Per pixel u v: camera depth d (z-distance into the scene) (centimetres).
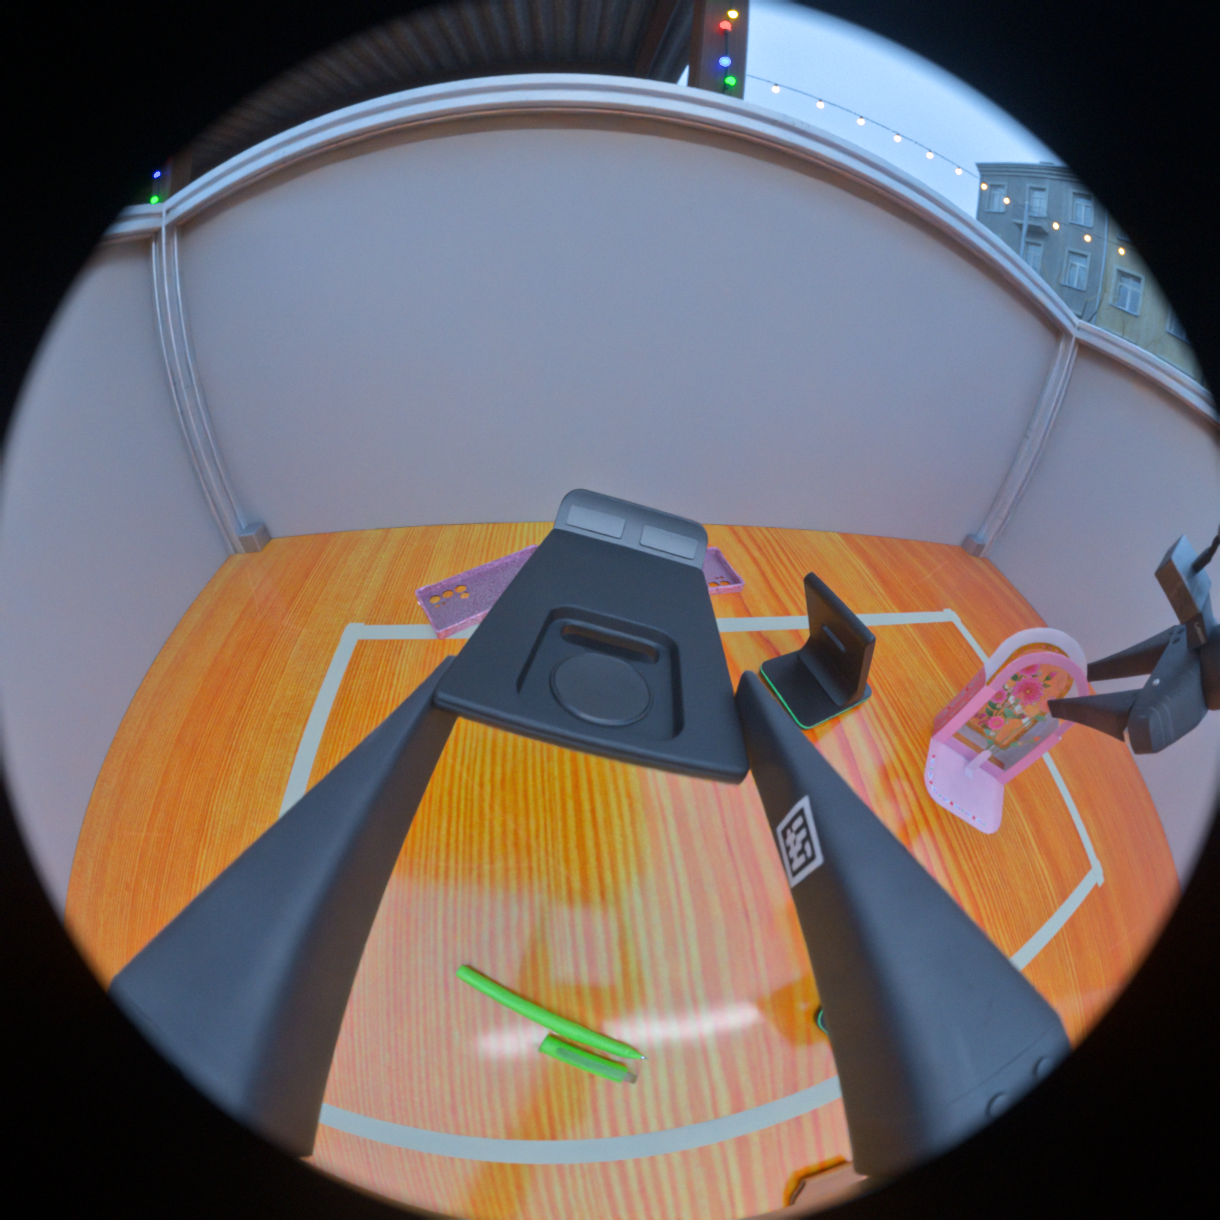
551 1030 16.2
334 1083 9.3
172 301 19.8
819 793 6.9
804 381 45.4
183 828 19.2
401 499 51.8
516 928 21.3
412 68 38.5
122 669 24.8
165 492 31.6
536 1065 14.2
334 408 40.7
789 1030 15.8
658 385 45.3
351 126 14.1
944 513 62.3
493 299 35.7
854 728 34.8
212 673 31.8
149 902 12.6
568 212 29.5
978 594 55.3
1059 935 14.2
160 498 30.8
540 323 38.5
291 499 48.0
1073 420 37.9
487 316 37.0
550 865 24.9
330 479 47.4
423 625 40.8
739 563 53.6
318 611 40.9
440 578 46.8
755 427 50.0
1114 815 21.4
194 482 37.4
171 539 34.1
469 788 28.6
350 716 31.7
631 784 30.2
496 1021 16.2
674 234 32.1
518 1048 14.9
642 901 23.4
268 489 45.9
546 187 27.1
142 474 26.6
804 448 52.6
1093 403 31.9
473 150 22.3
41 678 11.2
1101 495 35.4
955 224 23.3
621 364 43.1
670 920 22.4
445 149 21.4
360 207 24.0
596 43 41.1
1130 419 24.4
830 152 20.5
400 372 39.7
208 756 25.0
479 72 48.9
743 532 60.0
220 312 26.1
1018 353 37.8
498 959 19.5
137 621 28.0
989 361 40.1
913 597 52.1
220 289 23.9
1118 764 26.9
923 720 35.5
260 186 16.3
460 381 42.0
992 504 61.1
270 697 31.4
